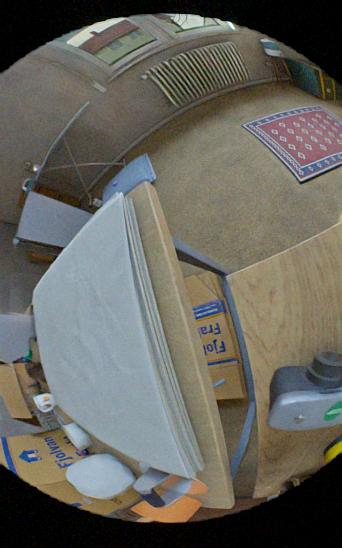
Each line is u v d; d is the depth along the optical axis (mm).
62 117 842
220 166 914
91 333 167
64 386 226
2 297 1419
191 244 981
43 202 1043
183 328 135
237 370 644
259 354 125
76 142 1220
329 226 502
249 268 145
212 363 726
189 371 124
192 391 119
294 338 107
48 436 385
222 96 922
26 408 363
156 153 1295
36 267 2093
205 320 789
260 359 123
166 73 637
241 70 481
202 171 991
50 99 560
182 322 136
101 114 1007
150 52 399
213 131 965
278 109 600
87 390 170
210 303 788
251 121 762
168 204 1123
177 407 106
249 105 760
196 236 968
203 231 944
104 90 731
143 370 119
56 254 1363
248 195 798
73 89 583
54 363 256
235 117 849
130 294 137
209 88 809
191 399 117
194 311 831
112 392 139
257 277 139
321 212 531
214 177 935
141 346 123
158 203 191
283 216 674
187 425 103
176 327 139
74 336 194
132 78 679
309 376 69
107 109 972
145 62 504
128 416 122
